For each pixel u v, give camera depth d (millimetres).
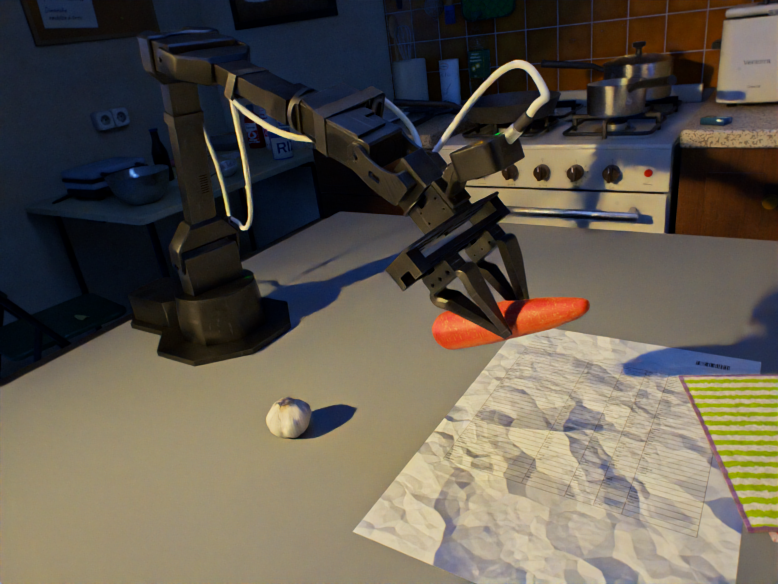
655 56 1562
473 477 579
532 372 733
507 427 642
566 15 1869
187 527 565
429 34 2136
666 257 997
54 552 557
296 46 2477
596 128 1547
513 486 562
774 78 1358
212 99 2800
